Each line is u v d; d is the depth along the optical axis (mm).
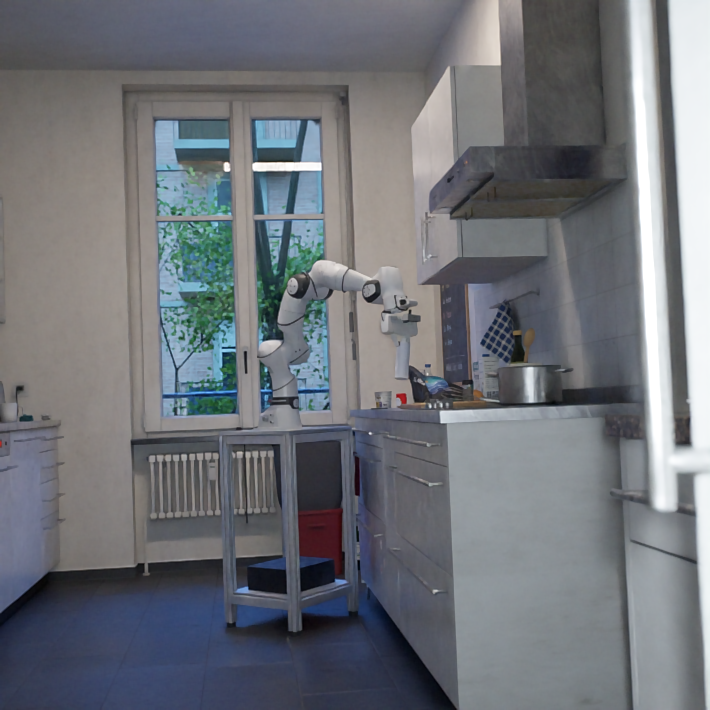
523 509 2545
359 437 4401
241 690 3140
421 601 2981
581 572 2556
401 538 3320
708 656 449
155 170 5622
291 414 4118
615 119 2908
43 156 5431
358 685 3147
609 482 2578
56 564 5192
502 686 2513
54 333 5386
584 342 3200
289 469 3869
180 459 5467
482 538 2528
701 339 446
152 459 5427
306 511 5163
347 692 3075
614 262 2925
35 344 5371
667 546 1238
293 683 3197
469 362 4799
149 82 5526
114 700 3084
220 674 3339
